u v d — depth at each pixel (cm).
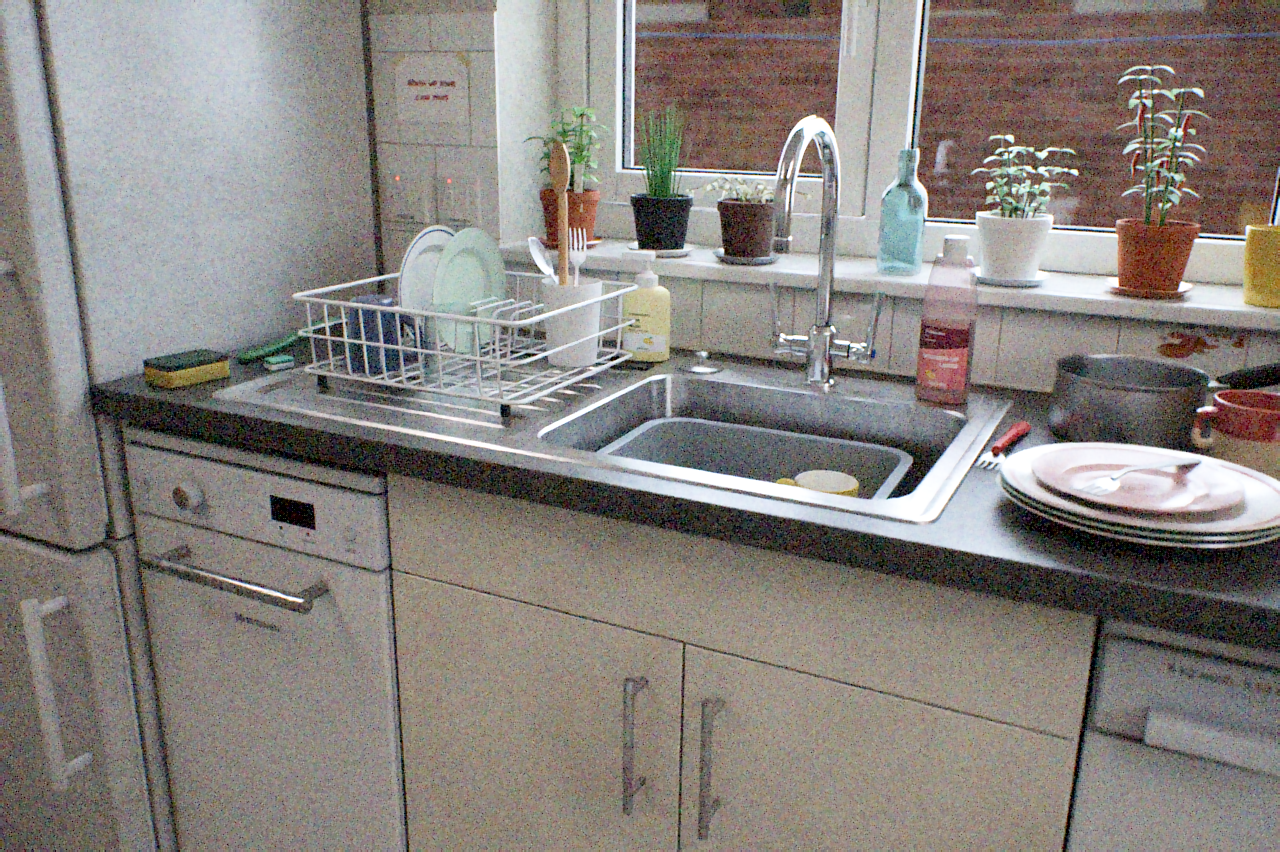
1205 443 115.5
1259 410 110.3
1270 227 137.3
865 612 105.6
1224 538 91.0
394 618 136.5
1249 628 86.4
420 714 137.9
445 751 137.6
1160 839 101.2
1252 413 110.7
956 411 137.7
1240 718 94.7
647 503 109.4
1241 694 94.1
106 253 144.7
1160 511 98.3
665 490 109.3
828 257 144.4
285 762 151.1
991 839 105.8
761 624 111.4
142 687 160.5
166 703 160.3
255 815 157.5
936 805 107.6
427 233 154.1
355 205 186.3
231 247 163.5
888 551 98.8
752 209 160.5
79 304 143.5
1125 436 121.7
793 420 148.3
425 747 139.1
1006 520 102.5
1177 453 112.3
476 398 134.2
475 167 180.5
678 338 171.5
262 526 139.9
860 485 140.0
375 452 124.5
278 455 137.0
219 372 149.1
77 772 161.9
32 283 136.9
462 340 156.1
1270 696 93.1
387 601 134.9
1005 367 149.6
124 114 144.1
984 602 99.8
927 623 103.0
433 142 183.0
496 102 175.4
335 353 165.3
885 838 111.3
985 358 150.5
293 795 152.2
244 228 165.2
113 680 155.7
